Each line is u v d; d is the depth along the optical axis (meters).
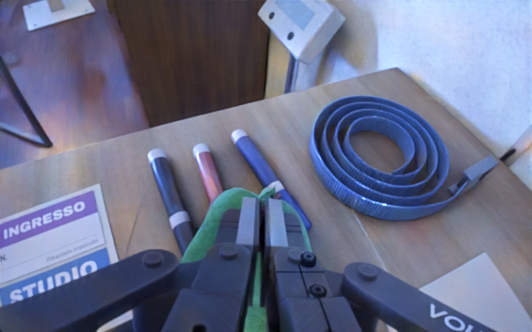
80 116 1.325
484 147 0.384
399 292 0.068
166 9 0.735
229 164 0.319
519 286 0.256
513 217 0.311
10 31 1.754
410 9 0.461
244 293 0.063
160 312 0.066
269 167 0.303
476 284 0.255
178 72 0.882
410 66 0.495
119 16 0.690
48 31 1.784
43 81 1.458
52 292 0.054
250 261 0.076
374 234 0.282
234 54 0.932
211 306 0.052
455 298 0.245
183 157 0.318
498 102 0.375
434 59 0.449
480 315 0.235
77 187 0.277
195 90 0.958
